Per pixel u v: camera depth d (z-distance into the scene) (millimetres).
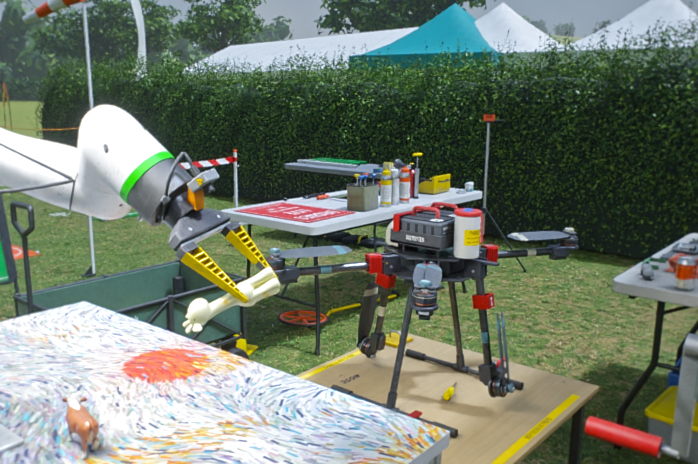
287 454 1210
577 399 2099
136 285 3436
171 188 1029
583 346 3946
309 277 5301
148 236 6841
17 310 2992
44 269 5533
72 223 7419
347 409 1385
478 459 1747
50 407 1381
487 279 5313
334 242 6648
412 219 1974
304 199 4435
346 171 6165
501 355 1936
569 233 2196
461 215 1895
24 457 1192
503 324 1954
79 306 2033
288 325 4253
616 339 4065
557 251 2188
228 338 3326
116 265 5684
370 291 2228
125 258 5926
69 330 1827
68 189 1129
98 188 1102
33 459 1185
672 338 4091
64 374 1543
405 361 2385
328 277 5377
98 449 1221
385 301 2197
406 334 1983
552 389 2169
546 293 4999
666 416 2719
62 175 1095
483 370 1980
